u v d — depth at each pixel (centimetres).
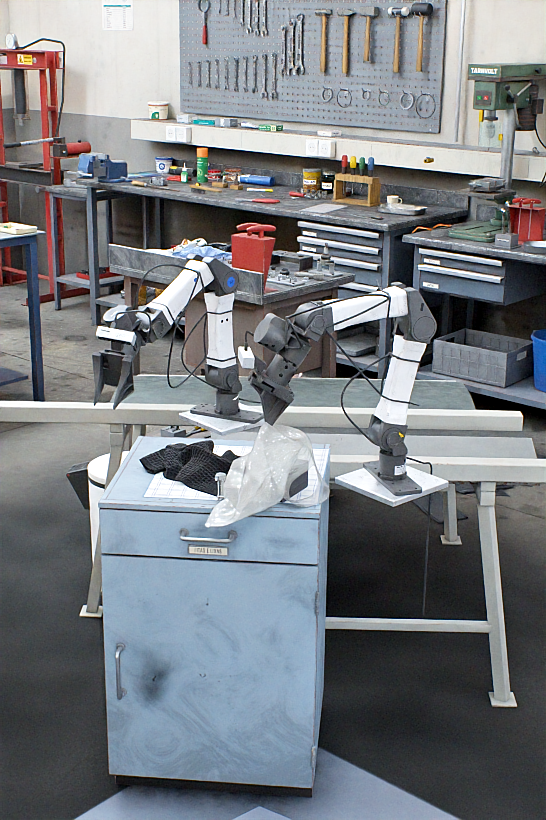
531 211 534.3
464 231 549.8
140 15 731.2
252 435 338.1
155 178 679.4
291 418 352.3
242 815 275.5
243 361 250.4
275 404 257.2
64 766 299.5
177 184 683.2
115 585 269.8
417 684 338.5
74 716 321.1
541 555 421.6
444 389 390.3
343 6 626.4
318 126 658.5
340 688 336.0
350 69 632.7
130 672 276.6
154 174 723.6
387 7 608.4
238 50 682.1
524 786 293.8
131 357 275.8
